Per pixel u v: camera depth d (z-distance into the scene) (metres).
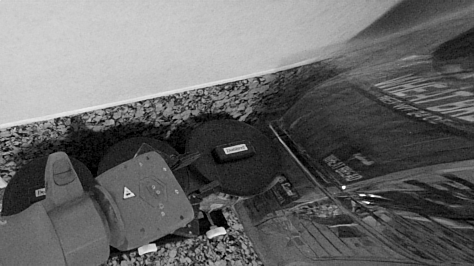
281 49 0.477
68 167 0.271
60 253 0.222
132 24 0.361
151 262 0.673
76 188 0.258
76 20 0.337
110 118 0.503
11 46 0.348
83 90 0.447
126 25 0.360
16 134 0.480
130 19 0.353
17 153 0.534
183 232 0.305
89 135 0.537
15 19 0.319
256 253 0.676
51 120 0.481
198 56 0.441
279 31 0.440
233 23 0.401
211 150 0.456
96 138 0.553
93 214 0.243
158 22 0.367
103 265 0.674
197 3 0.357
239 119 0.623
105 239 0.243
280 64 0.512
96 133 0.536
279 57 0.494
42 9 0.316
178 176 0.431
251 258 0.670
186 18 0.373
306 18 0.435
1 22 0.319
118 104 0.493
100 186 0.283
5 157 0.537
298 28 0.447
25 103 0.443
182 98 0.501
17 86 0.408
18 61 0.370
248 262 0.665
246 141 0.447
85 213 0.242
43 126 0.478
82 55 0.385
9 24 0.323
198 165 0.440
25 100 0.437
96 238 0.238
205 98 0.518
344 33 0.491
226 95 0.526
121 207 0.273
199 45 0.421
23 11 0.313
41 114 0.476
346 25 0.476
